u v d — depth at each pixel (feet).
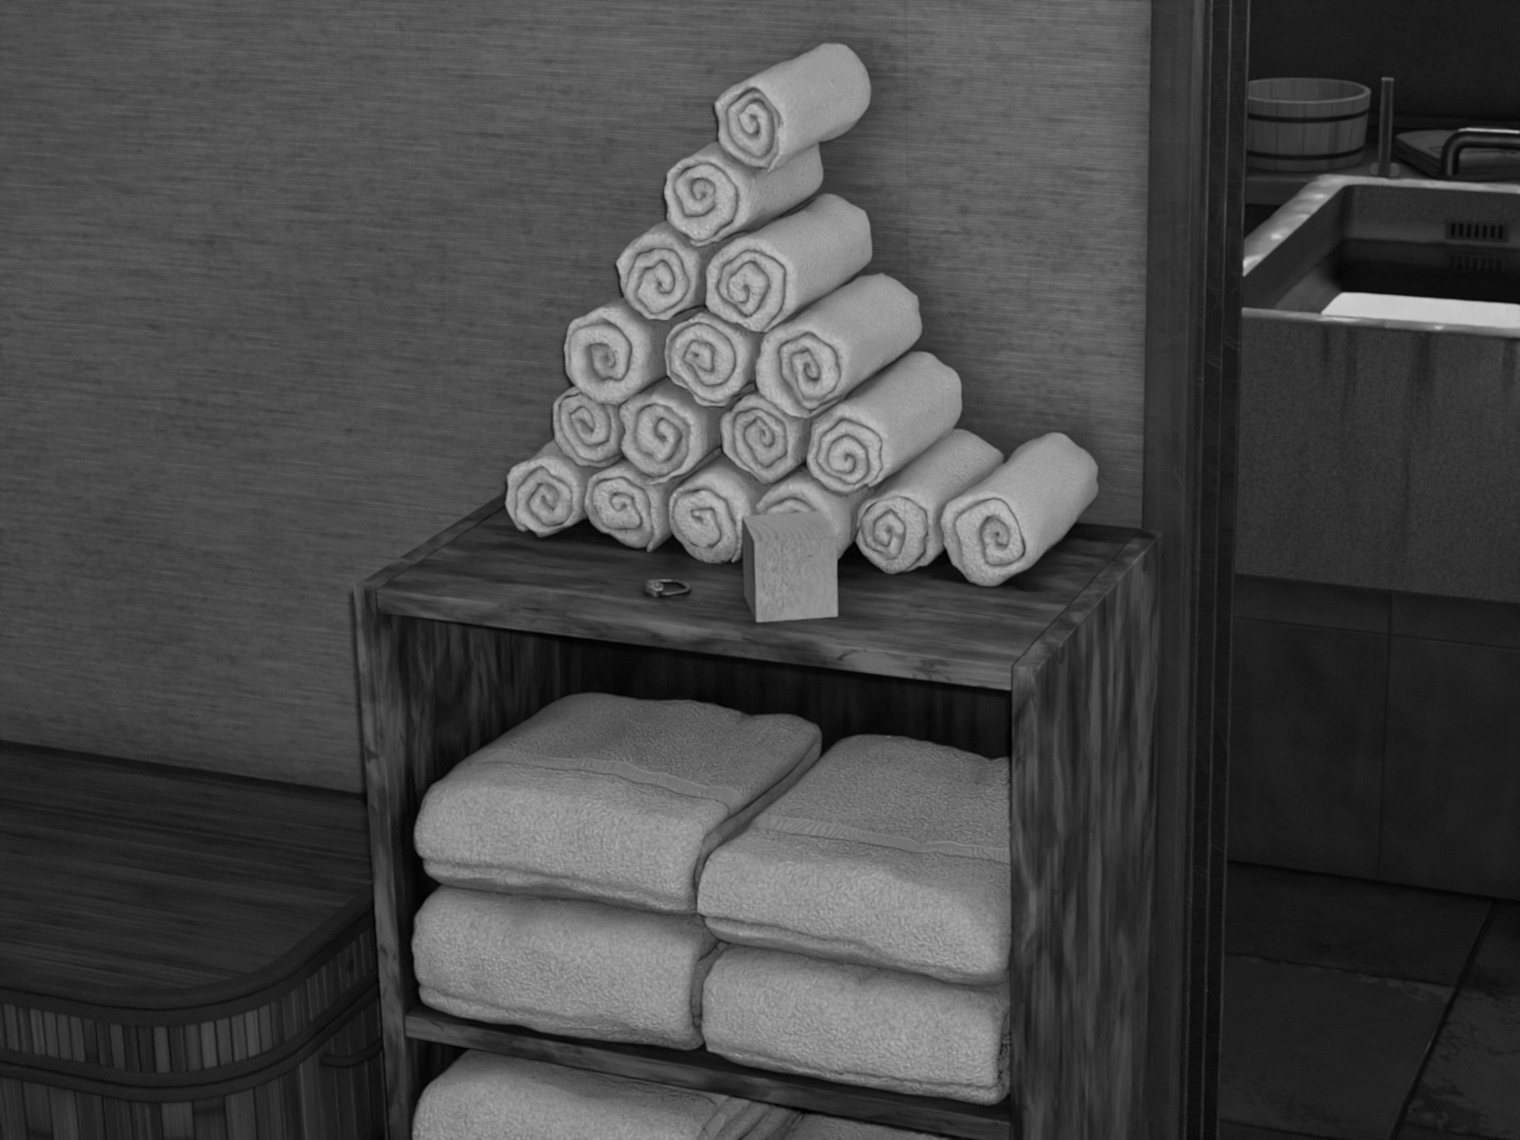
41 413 7.549
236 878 7.006
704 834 6.251
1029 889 5.874
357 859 7.102
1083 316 6.450
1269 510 11.342
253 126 7.076
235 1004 6.496
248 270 7.198
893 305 6.416
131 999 6.448
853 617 6.019
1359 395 11.082
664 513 6.368
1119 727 6.311
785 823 6.350
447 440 7.131
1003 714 6.740
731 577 6.259
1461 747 11.474
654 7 6.609
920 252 6.546
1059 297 6.458
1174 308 6.328
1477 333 10.888
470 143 6.876
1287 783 11.783
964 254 6.510
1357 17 17.548
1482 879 11.599
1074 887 6.119
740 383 6.200
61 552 7.653
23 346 7.509
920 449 6.336
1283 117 16.664
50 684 7.792
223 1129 6.578
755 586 5.981
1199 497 6.515
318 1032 6.730
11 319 7.498
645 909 6.326
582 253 6.852
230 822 7.309
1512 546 11.035
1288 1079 10.327
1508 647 11.290
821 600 6.008
